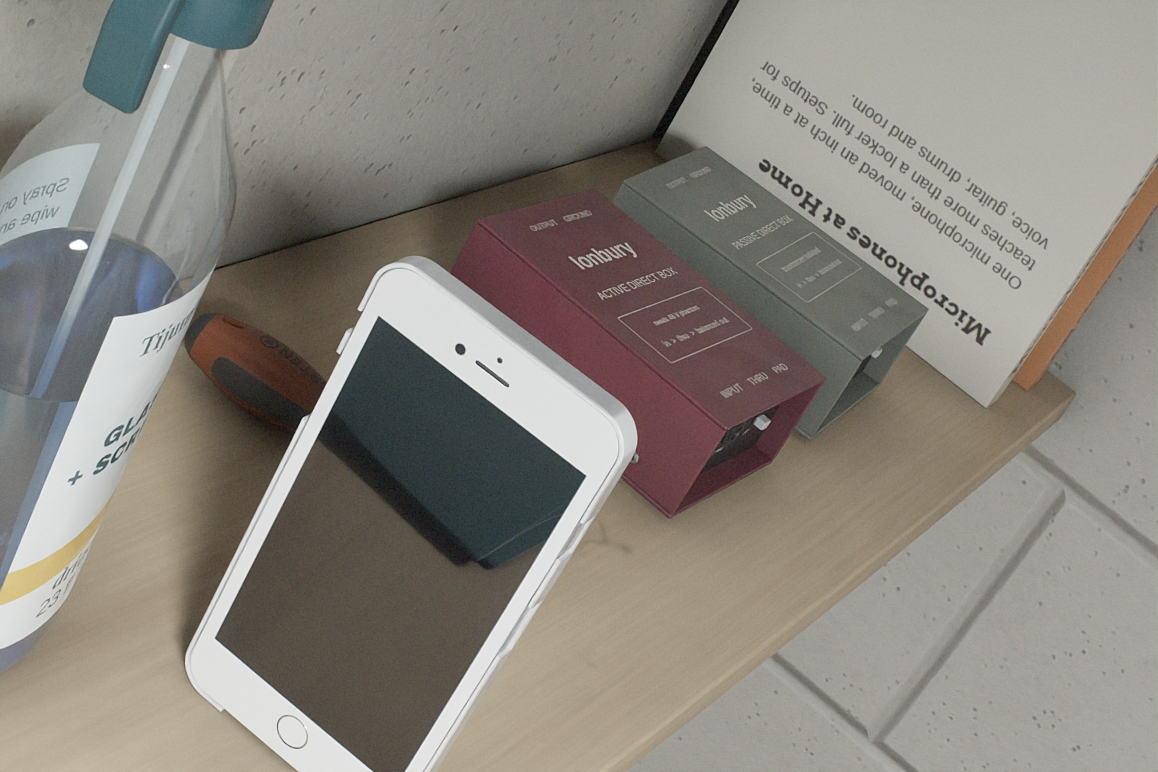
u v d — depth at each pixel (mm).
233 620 586
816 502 842
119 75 451
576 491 516
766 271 878
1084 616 1070
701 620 740
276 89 746
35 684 575
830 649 1163
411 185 887
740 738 1210
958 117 960
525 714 656
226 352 714
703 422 762
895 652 1139
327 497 557
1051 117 933
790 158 1014
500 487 528
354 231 861
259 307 783
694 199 906
